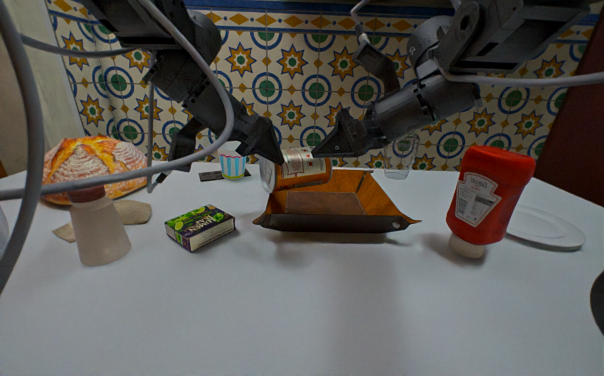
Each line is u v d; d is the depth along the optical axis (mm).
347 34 941
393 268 367
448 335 272
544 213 513
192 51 205
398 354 251
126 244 373
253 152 339
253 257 378
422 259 388
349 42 950
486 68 253
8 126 785
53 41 807
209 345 252
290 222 416
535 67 975
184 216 423
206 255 378
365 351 253
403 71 987
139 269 346
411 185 666
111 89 1028
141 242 401
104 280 326
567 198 625
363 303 307
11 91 744
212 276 339
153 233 425
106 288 314
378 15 914
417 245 421
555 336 276
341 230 439
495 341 268
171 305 294
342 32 937
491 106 1034
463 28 239
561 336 276
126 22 241
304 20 924
